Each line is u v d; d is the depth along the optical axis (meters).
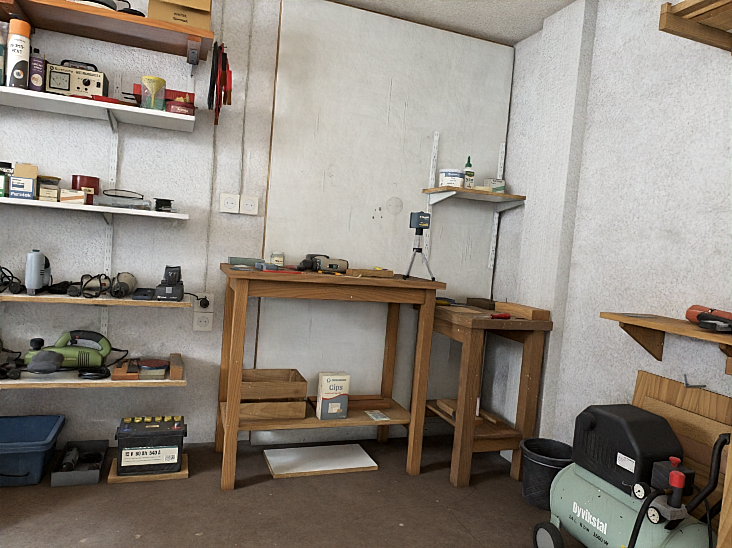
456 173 2.506
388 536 1.770
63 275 2.174
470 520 1.921
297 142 2.403
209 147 2.329
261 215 2.432
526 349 2.286
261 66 2.377
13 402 2.149
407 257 2.641
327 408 2.189
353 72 2.467
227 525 1.754
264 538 1.697
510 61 2.753
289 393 2.146
